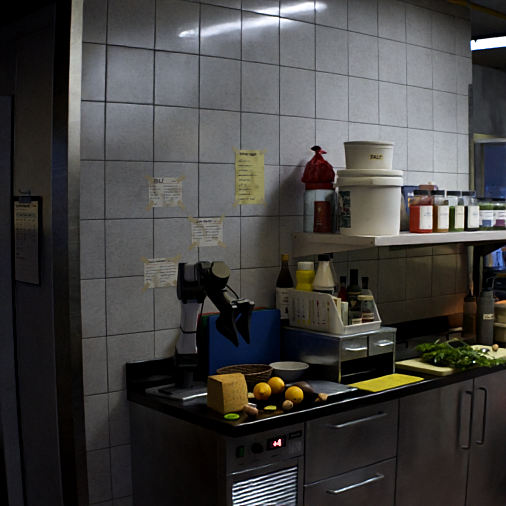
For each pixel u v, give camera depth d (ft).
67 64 9.097
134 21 9.576
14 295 10.391
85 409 9.449
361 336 10.249
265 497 8.806
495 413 11.624
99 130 9.379
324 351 10.213
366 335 10.308
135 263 9.802
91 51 9.236
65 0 9.122
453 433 10.964
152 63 9.784
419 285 13.257
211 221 10.490
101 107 9.376
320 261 10.549
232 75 10.577
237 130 10.682
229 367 10.122
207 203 10.439
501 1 14.386
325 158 11.730
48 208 9.557
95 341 9.500
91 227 9.390
